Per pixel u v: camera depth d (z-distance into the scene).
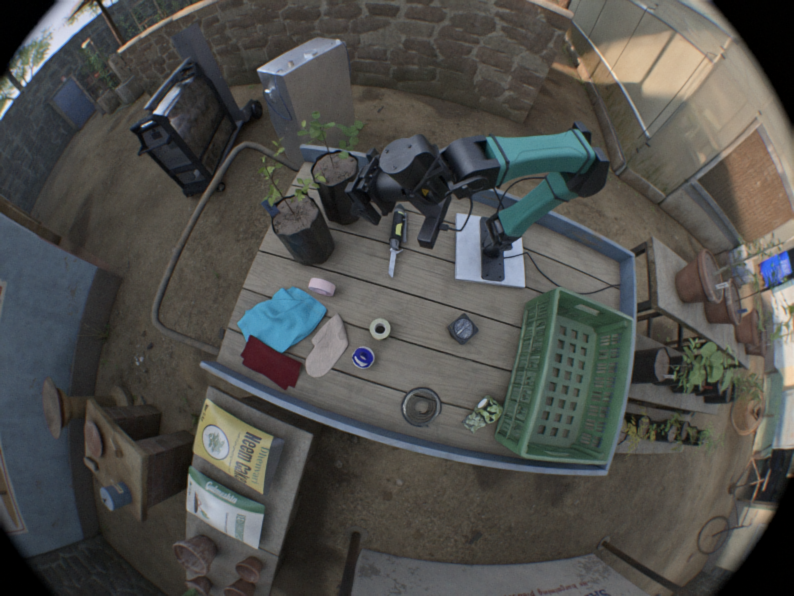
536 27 0.940
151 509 1.113
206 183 1.558
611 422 0.480
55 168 2.342
